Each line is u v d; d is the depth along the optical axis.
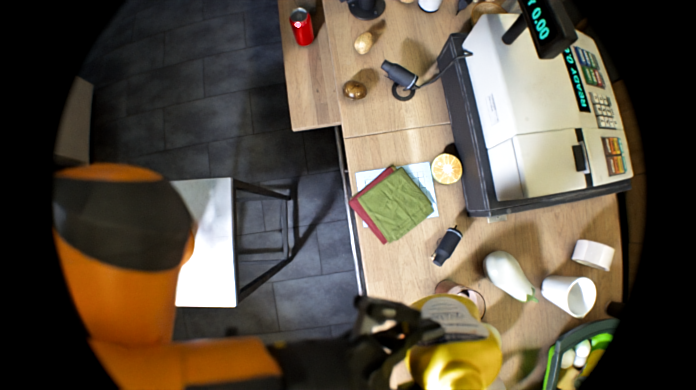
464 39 0.536
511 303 0.598
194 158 1.562
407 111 0.633
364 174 0.619
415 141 0.627
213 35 1.622
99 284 0.127
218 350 0.137
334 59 0.643
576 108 0.424
